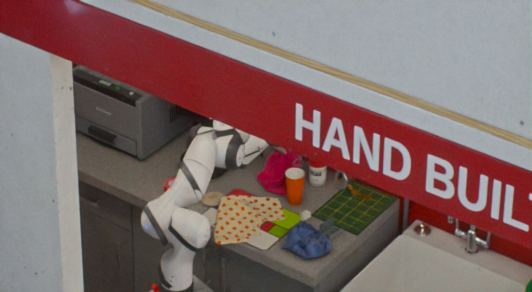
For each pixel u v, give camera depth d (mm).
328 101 3170
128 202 5947
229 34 3285
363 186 5915
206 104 3395
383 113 3092
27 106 3786
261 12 3212
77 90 6151
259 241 5586
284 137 3282
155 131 6079
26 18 3676
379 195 5861
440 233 5744
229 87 3333
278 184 5880
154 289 5099
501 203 2982
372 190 5891
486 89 2922
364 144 3148
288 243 5524
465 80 2946
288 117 3255
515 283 5488
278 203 5793
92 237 6157
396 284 5779
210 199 5800
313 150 3242
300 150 3265
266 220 5695
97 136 6127
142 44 3457
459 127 2985
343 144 3183
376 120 3107
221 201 5754
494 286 5549
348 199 5835
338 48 3116
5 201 3974
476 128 2963
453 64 2951
